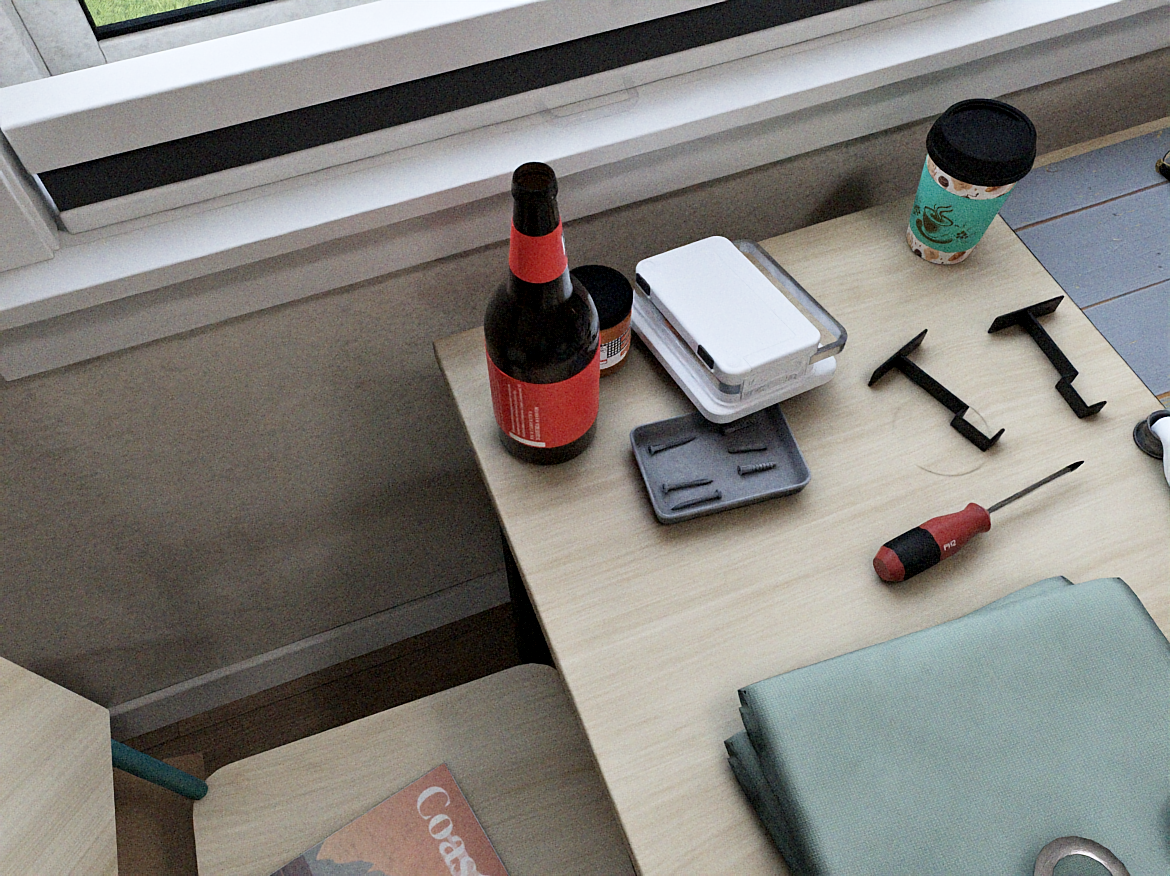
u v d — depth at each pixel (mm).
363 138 789
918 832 627
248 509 1123
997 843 623
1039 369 873
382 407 1062
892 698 669
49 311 743
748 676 728
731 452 824
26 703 701
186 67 706
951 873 614
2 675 685
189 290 814
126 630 1236
